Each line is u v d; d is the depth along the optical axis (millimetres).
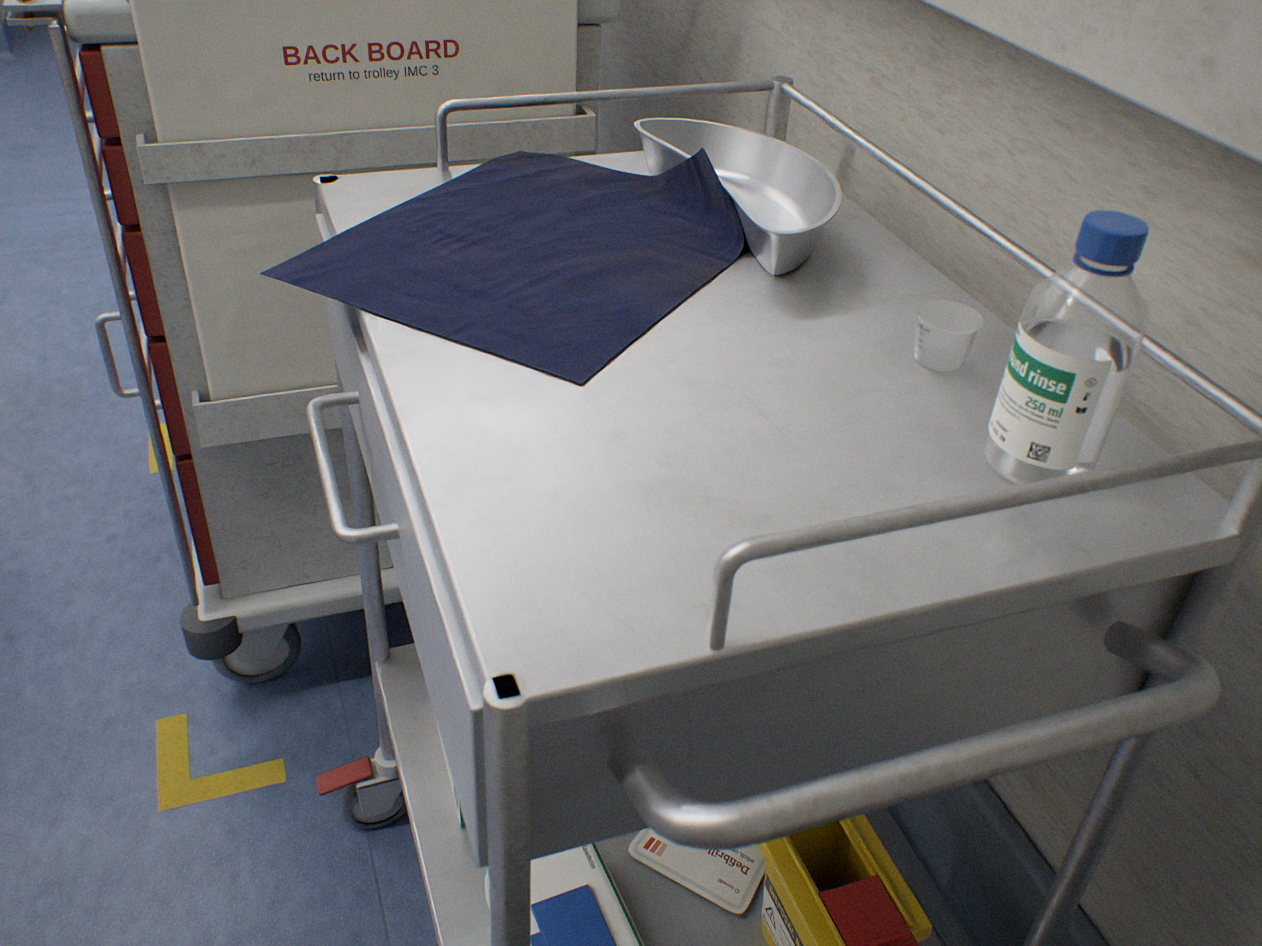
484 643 515
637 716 555
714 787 614
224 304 1214
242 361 1260
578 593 546
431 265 818
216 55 1069
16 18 1024
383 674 1255
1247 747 758
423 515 613
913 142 1007
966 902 1085
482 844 575
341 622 1736
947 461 653
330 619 1740
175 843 1409
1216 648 769
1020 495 531
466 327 748
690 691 558
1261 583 725
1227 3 610
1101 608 642
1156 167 751
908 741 654
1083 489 543
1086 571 580
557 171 979
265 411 1295
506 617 530
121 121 1096
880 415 689
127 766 1499
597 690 502
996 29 787
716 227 893
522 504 600
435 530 580
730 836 480
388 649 1275
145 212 1153
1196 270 734
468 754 546
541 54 1174
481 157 1206
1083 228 567
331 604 1499
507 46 1157
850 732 628
